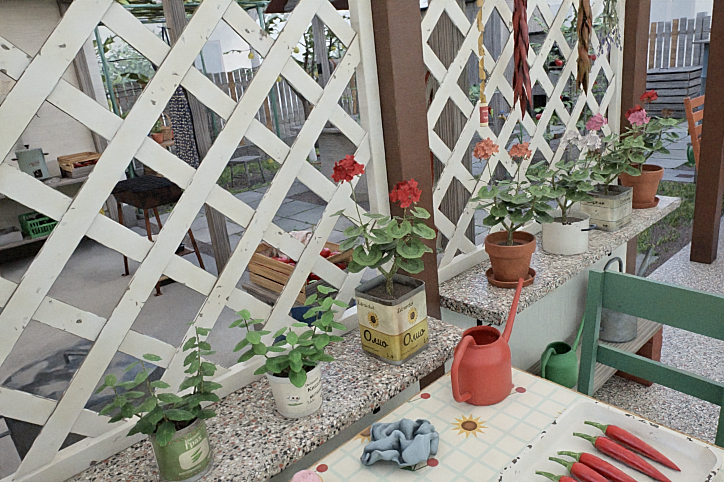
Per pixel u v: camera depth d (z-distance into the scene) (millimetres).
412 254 1166
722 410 1245
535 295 1591
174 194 3961
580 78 1956
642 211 2160
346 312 1487
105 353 1057
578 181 1813
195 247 4126
